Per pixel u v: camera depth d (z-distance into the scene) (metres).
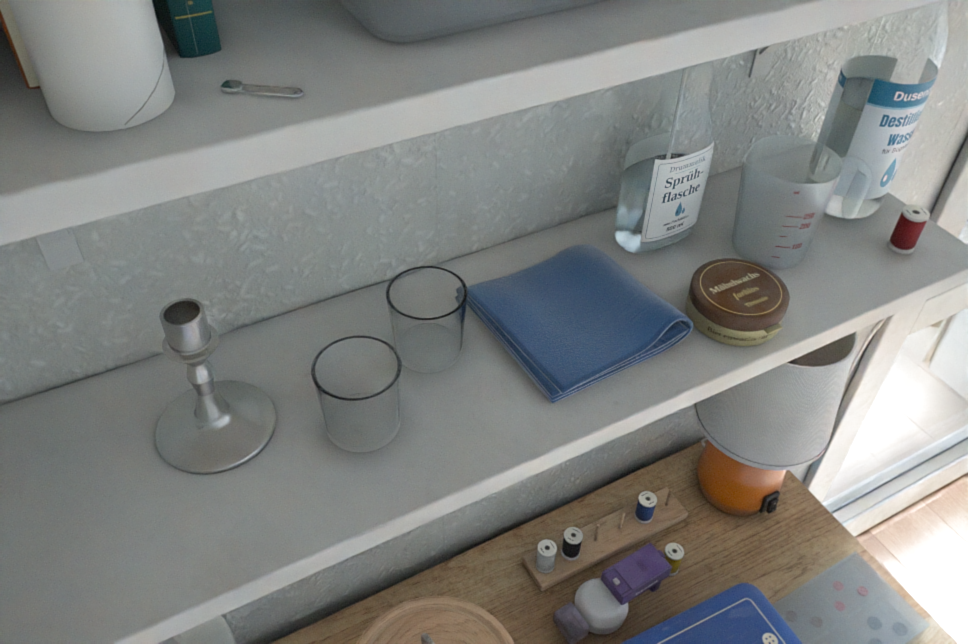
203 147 0.344
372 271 0.763
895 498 2.025
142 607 0.536
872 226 0.853
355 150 0.381
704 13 0.452
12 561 0.557
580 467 1.190
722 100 0.852
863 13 0.495
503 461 0.627
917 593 1.982
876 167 0.809
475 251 0.813
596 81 0.426
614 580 1.036
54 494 0.596
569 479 1.196
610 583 1.039
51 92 0.341
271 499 0.597
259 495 0.600
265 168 0.364
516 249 0.811
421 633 0.881
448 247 0.791
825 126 0.825
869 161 0.805
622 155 0.830
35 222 0.328
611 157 0.824
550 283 0.760
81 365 0.672
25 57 0.364
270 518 0.586
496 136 0.736
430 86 0.385
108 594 0.542
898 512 2.145
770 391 0.980
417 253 0.777
